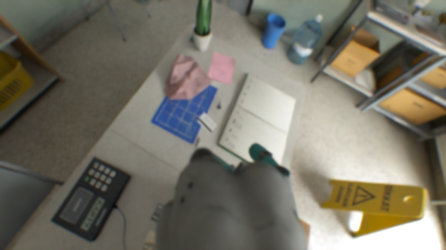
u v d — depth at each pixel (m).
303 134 1.733
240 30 2.209
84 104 1.465
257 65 0.955
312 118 1.835
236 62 0.936
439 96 1.549
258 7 2.119
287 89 0.922
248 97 0.840
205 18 0.791
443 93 1.577
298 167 1.577
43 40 1.567
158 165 0.651
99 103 1.491
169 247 0.109
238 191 0.103
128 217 0.569
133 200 0.591
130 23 1.927
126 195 0.593
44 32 1.560
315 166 1.611
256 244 0.087
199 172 0.105
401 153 1.855
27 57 1.443
